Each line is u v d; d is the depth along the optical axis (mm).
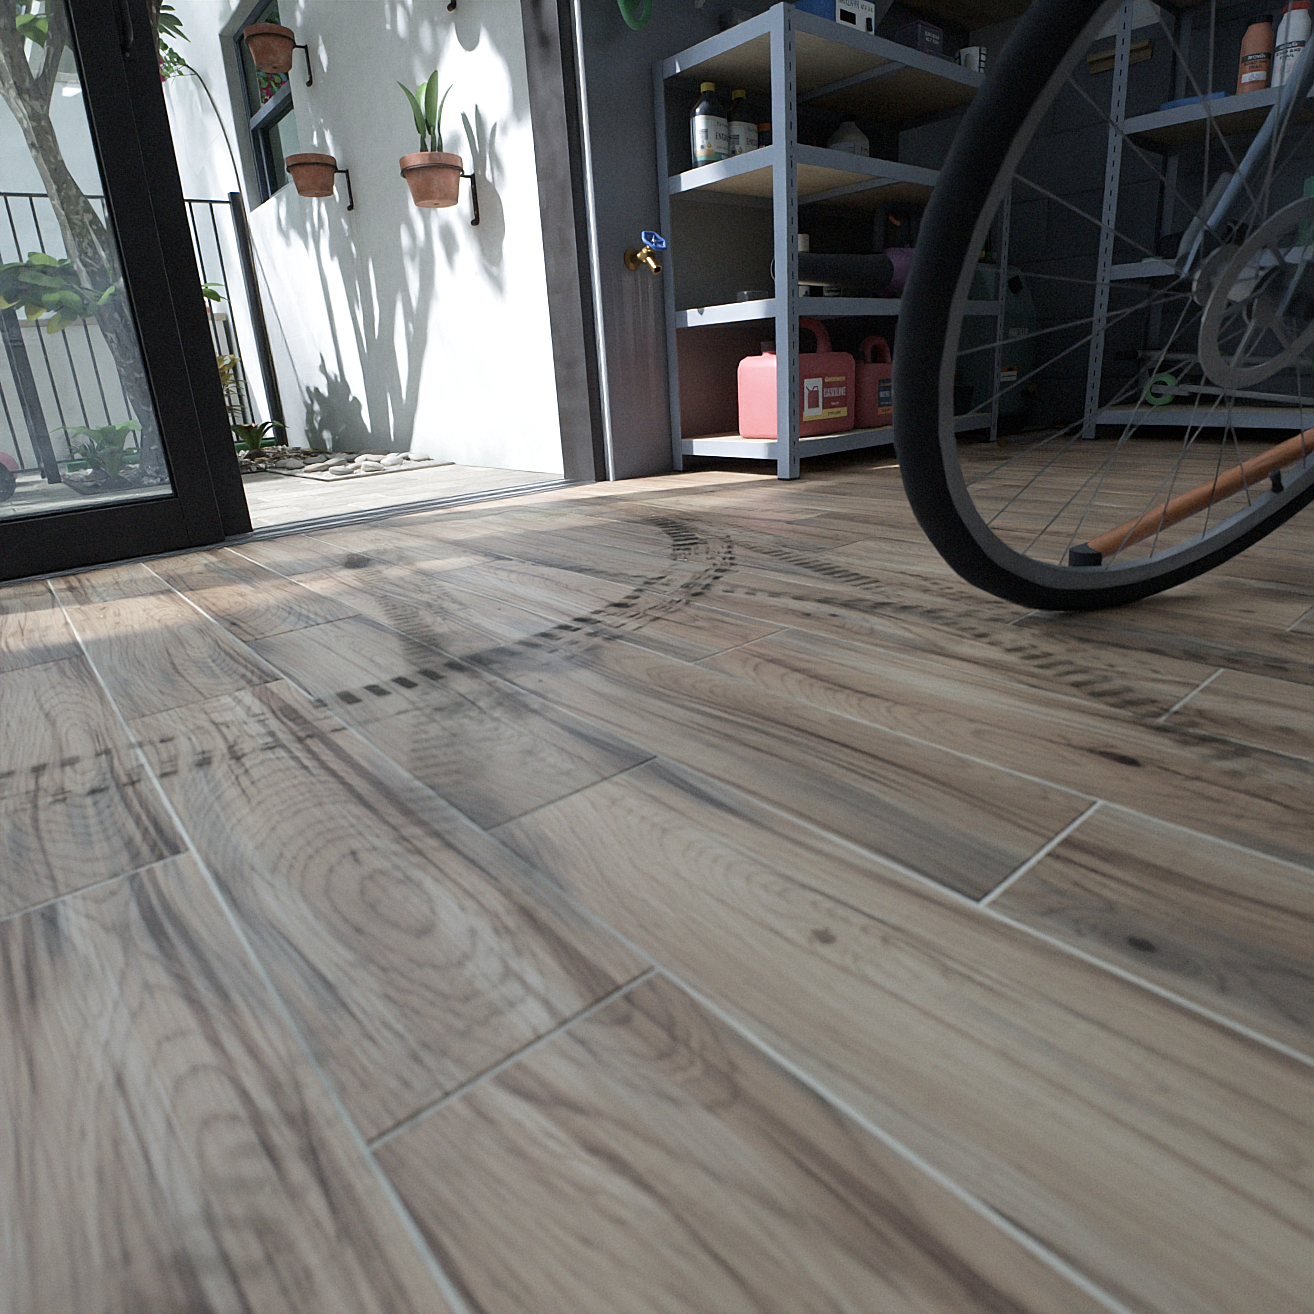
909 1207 278
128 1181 302
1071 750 590
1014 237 2907
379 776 618
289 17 3030
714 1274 261
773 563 1191
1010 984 375
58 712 788
